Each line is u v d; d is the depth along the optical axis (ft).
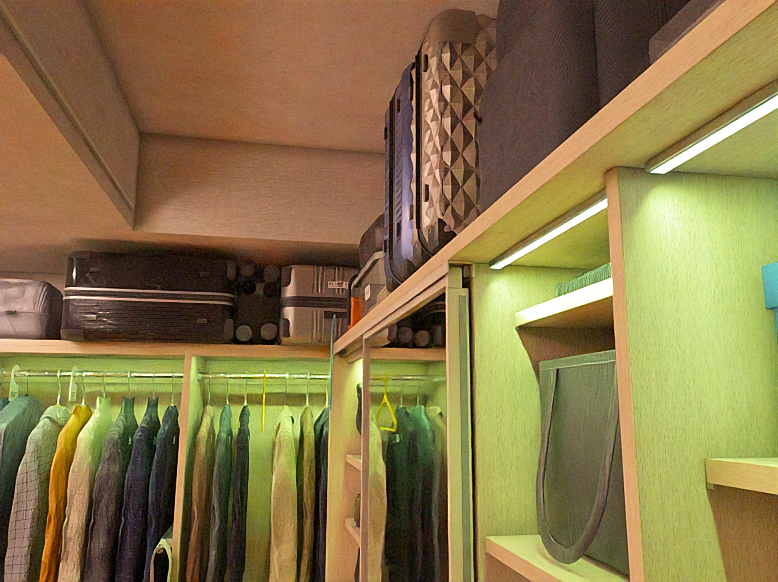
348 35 5.073
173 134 6.930
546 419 2.477
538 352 2.830
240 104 6.234
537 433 2.763
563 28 2.462
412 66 4.322
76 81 4.589
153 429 7.640
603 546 2.095
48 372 7.631
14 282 7.168
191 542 6.988
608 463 1.987
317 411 9.225
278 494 7.159
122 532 6.807
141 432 7.145
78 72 4.629
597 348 2.892
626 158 1.648
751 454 1.627
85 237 6.941
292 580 7.070
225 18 4.863
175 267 7.071
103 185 5.426
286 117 6.507
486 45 3.777
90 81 4.936
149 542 6.800
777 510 1.615
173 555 6.791
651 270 1.662
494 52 3.793
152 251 7.550
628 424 1.595
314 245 7.237
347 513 7.042
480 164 3.290
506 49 3.394
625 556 1.966
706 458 1.589
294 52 5.319
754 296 1.713
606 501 1.971
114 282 6.911
